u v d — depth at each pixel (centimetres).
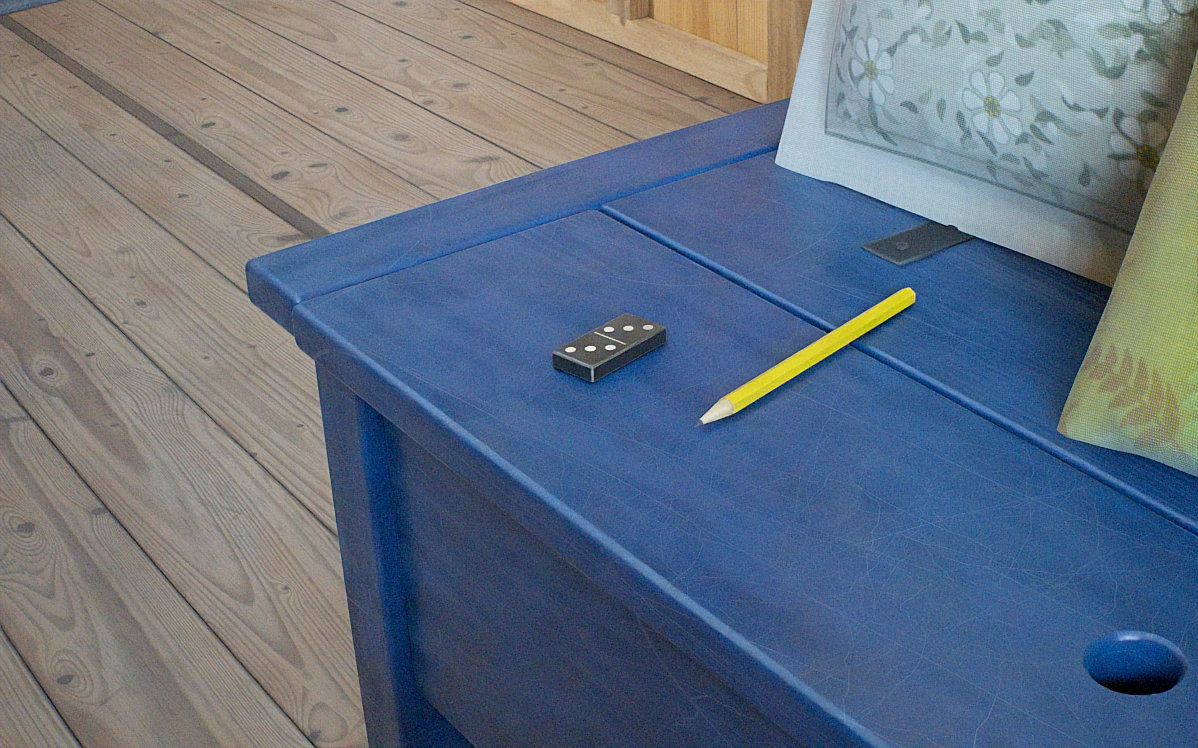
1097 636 61.2
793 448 73.2
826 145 95.9
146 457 164.9
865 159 93.9
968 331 81.1
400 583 98.5
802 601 64.1
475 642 92.6
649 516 69.4
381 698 103.4
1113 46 75.8
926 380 77.7
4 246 209.1
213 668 136.8
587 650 82.3
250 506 156.8
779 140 102.2
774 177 97.5
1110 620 61.9
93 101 252.2
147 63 265.5
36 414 173.0
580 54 256.6
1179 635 60.8
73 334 187.7
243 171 224.8
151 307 192.3
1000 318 82.1
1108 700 58.1
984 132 83.5
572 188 97.5
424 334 83.5
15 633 141.5
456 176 219.3
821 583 65.0
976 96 82.7
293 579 146.8
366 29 272.5
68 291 197.1
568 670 84.6
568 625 83.2
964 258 87.8
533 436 75.0
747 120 105.1
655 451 73.5
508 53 258.7
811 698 59.5
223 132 237.4
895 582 64.8
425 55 260.0
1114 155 78.3
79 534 154.0
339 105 243.6
